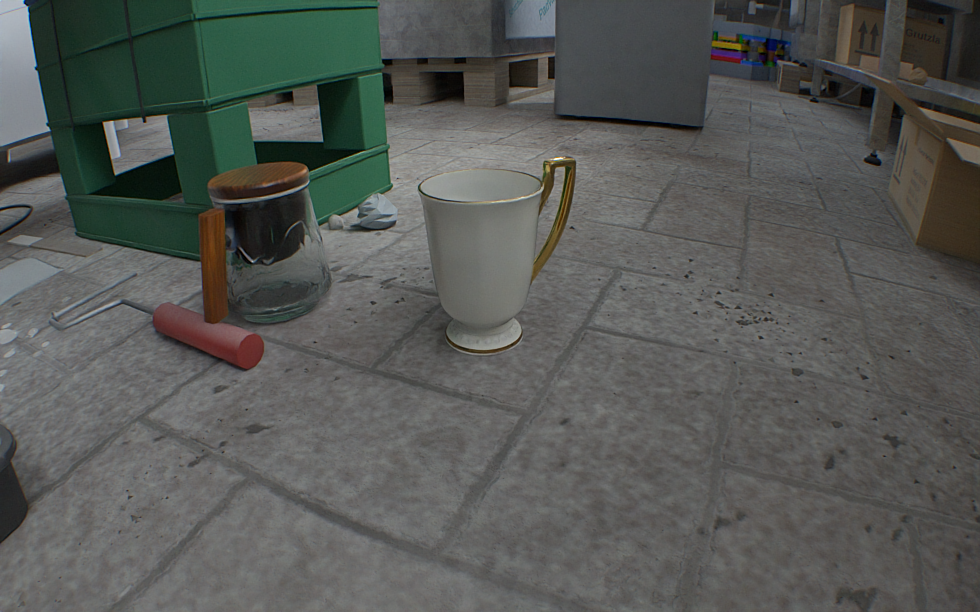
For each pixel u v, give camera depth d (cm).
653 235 61.3
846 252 58.2
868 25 160.3
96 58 50.4
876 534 24.9
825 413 33.8
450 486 30.0
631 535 26.6
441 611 23.4
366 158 71.3
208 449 32.5
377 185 75.1
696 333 42.9
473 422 34.5
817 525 26.0
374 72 67.9
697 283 50.1
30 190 108.8
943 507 25.7
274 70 52.8
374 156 72.8
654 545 26.0
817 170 93.7
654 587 23.9
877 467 29.1
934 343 40.8
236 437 33.5
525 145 102.8
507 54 145.7
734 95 200.4
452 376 38.8
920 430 31.5
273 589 24.1
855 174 93.6
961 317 44.8
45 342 44.4
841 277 52.2
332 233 64.0
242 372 39.7
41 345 44.1
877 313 45.5
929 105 200.2
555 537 26.8
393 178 84.1
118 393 37.5
